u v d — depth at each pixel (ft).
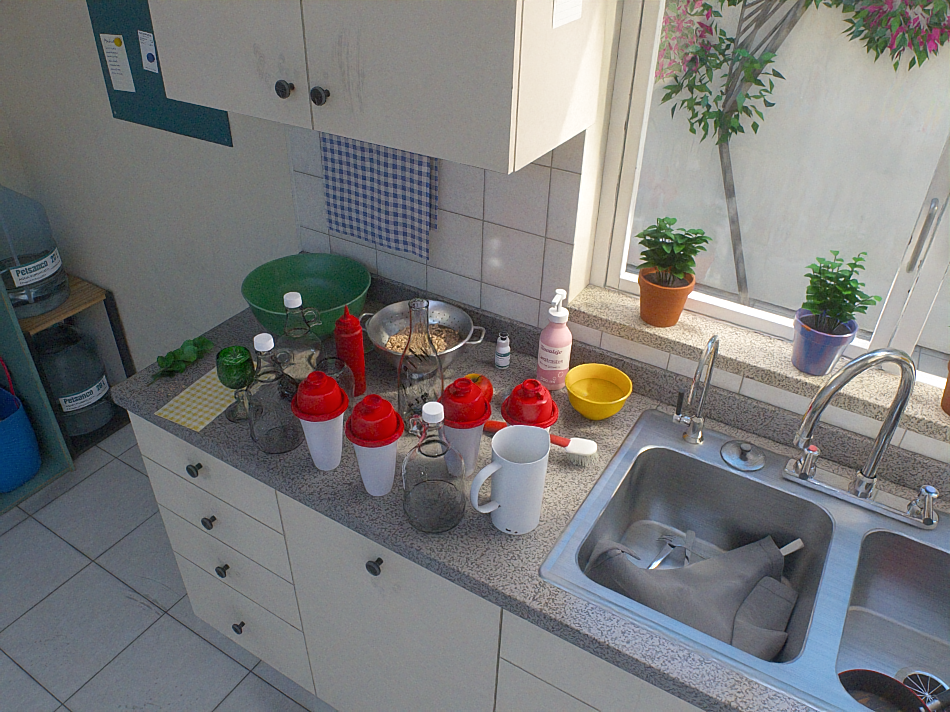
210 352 5.354
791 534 4.375
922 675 3.945
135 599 7.025
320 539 4.537
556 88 3.721
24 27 6.900
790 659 3.597
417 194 5.076
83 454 8.724
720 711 3.210
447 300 5.604
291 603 5.247
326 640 5.240
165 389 4.975
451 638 4.279
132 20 6.005
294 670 5.871
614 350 5.048
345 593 4.716
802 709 3.143
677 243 4.555
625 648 3.394
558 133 3.918
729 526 4.591
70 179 7.764
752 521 4.484
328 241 6.046
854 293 4.123
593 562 4.122
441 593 4.093
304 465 4.384
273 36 3.921
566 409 4.887
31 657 6.455
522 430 3.912
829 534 4.074
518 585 3.687
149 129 6.617
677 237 4.536
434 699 4.790
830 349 4.260
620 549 4.095
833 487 4.209
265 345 4.116
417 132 3.729
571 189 4.621
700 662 3.336
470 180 4.998
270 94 4.140
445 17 3.330
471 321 5.128
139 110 6.530
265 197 6.218
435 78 3.517
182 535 5.734
